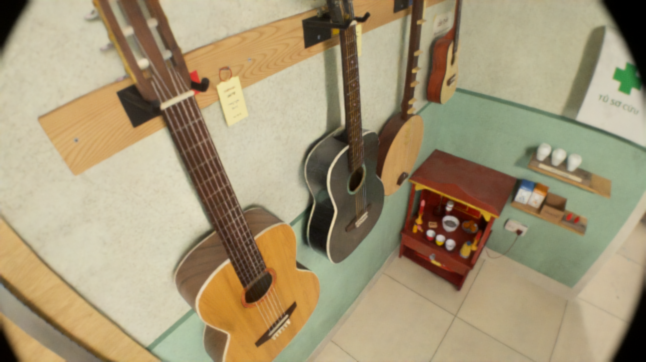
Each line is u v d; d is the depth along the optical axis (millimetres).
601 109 1054
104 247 512
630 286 1736
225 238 551
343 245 971
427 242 1901
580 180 1262
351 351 1725
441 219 2032
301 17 628
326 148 799
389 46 986
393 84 1113
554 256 1696
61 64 361
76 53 370
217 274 577
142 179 524
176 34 468
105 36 390
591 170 1310
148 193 544
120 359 608
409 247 2189
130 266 569
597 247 1471
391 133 1104
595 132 1214
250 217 683
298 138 814
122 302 583
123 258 551
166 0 433
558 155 1290
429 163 1770
